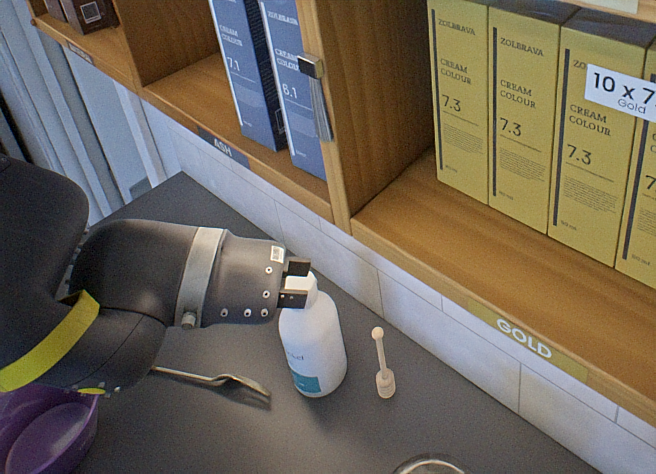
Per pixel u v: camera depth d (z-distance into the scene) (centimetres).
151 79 51.7
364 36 33.0
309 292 54.7
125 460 53.6
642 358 26.8
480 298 30.2
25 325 32.1
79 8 60.2
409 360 63.1
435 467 45.5
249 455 54.2
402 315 64.4
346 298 70.8
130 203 87.0
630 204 29.0
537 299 30.0
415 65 38.3
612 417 47.8
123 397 59.4
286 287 54.8
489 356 56.2
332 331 57.1
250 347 64.8
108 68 55.4
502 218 35.5
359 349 64.4
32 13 66.5
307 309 55.2
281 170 40.2
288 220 74.0
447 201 37.0
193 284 40.8
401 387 60.3
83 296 36.0
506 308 29.6
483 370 58.0
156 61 51.8
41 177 37.1
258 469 53.0
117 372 36.2
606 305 29.5
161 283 40.1
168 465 53.3
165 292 40.1
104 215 184.6
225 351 64.3
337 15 30.6
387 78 35.9
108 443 55.1
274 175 40.3
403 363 62.8
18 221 34.1
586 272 31.5
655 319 28.7
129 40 49.1
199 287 40.8
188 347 64.8
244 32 37.7
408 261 33.2
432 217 35.7
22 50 154.3
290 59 35.2
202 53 55.8
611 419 48.0
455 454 54.1
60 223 36.3
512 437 55.4
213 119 46.2
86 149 175.9
